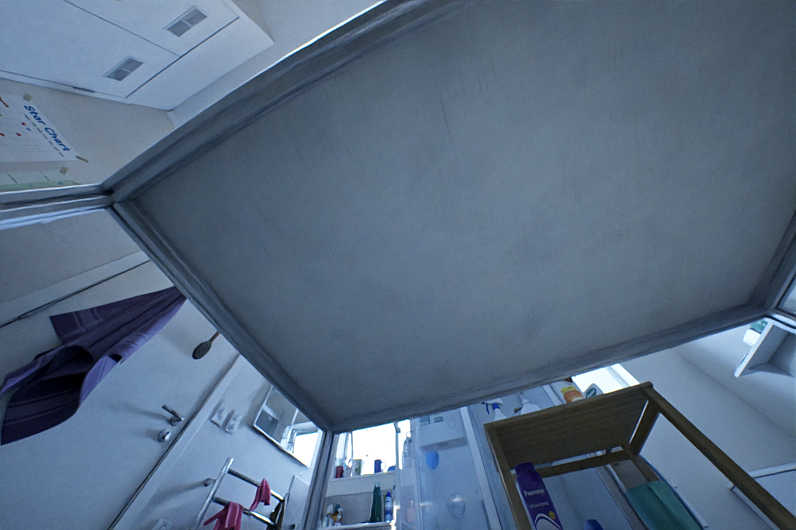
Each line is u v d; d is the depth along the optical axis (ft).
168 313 3.584
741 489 1.287
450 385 2.271
